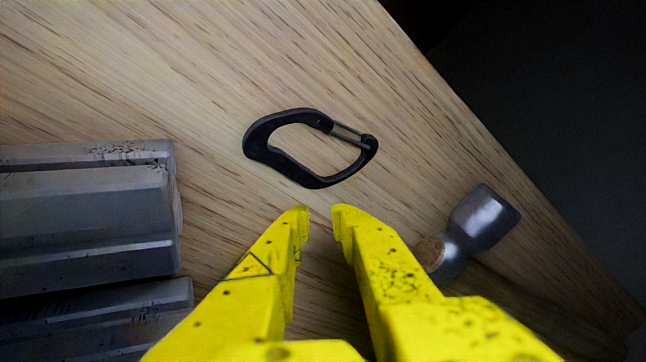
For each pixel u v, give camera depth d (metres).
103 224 0.120
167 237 0.133
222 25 0.139
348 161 0.185
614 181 0.540
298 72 0.156
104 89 0.138
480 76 0.850
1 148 0.132
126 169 0.126
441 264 0.211
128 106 0.143
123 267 0.130
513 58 0.803
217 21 0.138
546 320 0.280
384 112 0.178
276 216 0.188
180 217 0.158
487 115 0.776
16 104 0.132
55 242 0.126
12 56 0.125
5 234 0.113
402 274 0.084
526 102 0.721
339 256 0.215
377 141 0.178
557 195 0.589
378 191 0.201
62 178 0.117
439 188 0.213
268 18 0.143
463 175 0.214
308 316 0.232
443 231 0.232
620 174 0.539
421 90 0.178
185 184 0.165
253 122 0.161
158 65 0.139
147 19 0.131
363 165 0.182
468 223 0.203
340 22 0.152
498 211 0.197
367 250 0.093
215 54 0.143
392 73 0.170
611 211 0.524
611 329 0.379
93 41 0.130
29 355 0.144
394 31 0.160
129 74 0.138
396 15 1.034
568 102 0.656
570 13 0.751
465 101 0.845
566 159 0.607
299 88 0.160
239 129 0.160
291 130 0.168
